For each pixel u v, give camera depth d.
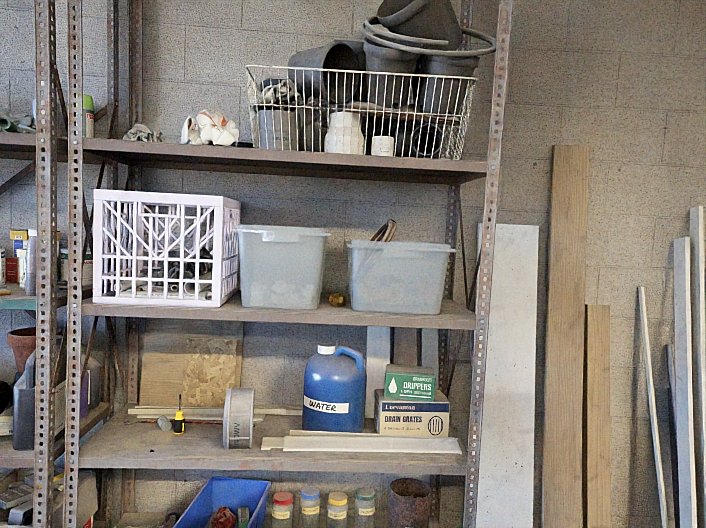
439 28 1.571
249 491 1.975
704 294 2.062
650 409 2.010
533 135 1.978
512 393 1.952
